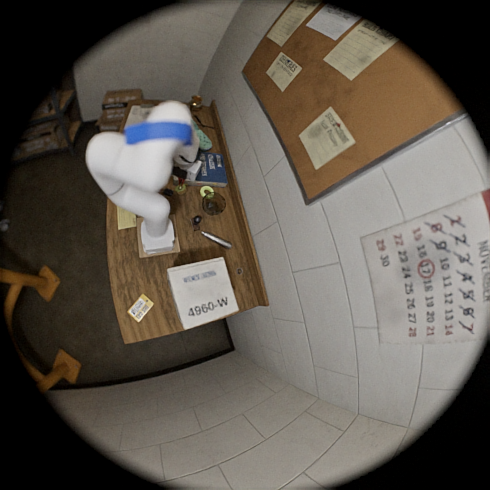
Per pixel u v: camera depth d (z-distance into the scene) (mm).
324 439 282
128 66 699
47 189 781
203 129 898
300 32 265
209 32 654
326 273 466
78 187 980
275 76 436
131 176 205
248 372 882
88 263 945
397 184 257
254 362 987
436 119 128
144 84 973
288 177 539
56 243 803
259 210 713
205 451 301
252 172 714
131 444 262
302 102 388
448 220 172
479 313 105
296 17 232
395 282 287
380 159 264
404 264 267
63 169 891
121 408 486
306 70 329
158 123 181
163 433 374
